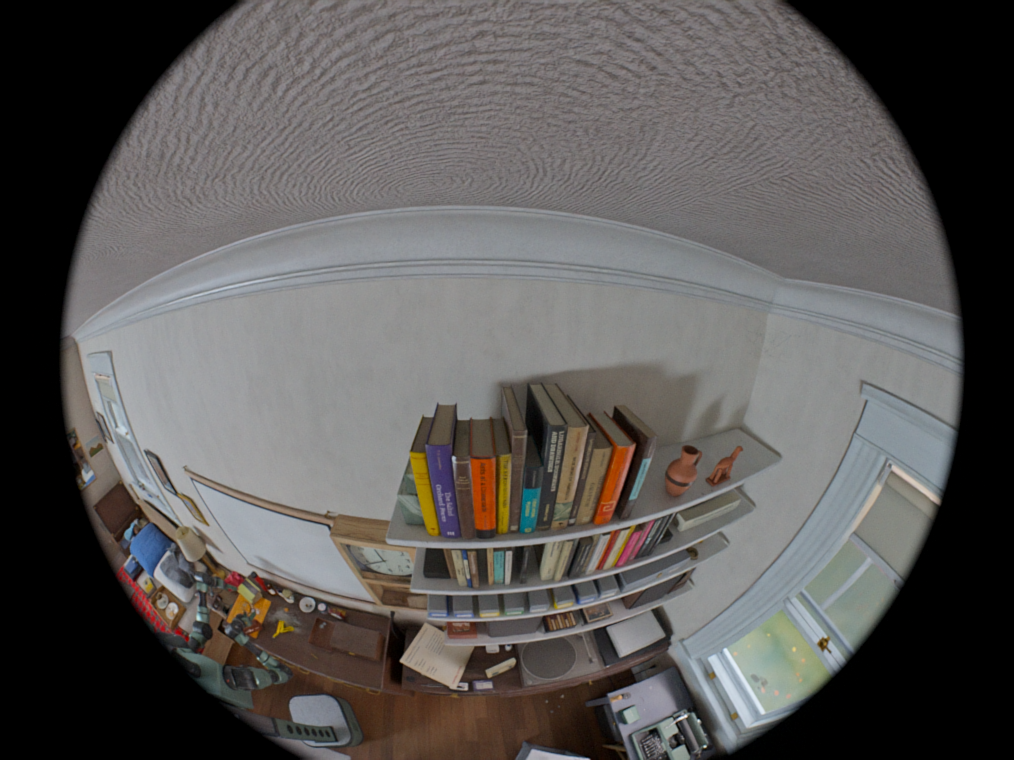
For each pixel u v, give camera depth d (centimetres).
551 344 61.3
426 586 49.4
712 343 67.9
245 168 12.1
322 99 8.5
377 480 66.2
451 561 50.2
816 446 44.9
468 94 11.6
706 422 76.7
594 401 67.1
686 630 72.4
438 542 42.6
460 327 57.6
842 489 29.8
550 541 45.7
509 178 27.8
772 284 57.7
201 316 44.1
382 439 62.7
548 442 40.8
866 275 17.3
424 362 58.7
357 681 46.6
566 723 56.3
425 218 41.1
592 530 46.6
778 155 9.2
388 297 53.6
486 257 51.5
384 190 28.8
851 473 28.1
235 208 18.9
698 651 55.5
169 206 8.9
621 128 14.3
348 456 63.0
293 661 40.6
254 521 65.3
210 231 21.7
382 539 63.2
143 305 31.7
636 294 60.5
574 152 19.8
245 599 59.0
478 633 71.8
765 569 48.9
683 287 60.3
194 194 10.5
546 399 49.9
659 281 58.0
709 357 69.1
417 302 54.9
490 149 20.2
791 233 21.6
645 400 69.5
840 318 36.9
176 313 40.7
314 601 84.2
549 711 68.2
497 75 9.7
